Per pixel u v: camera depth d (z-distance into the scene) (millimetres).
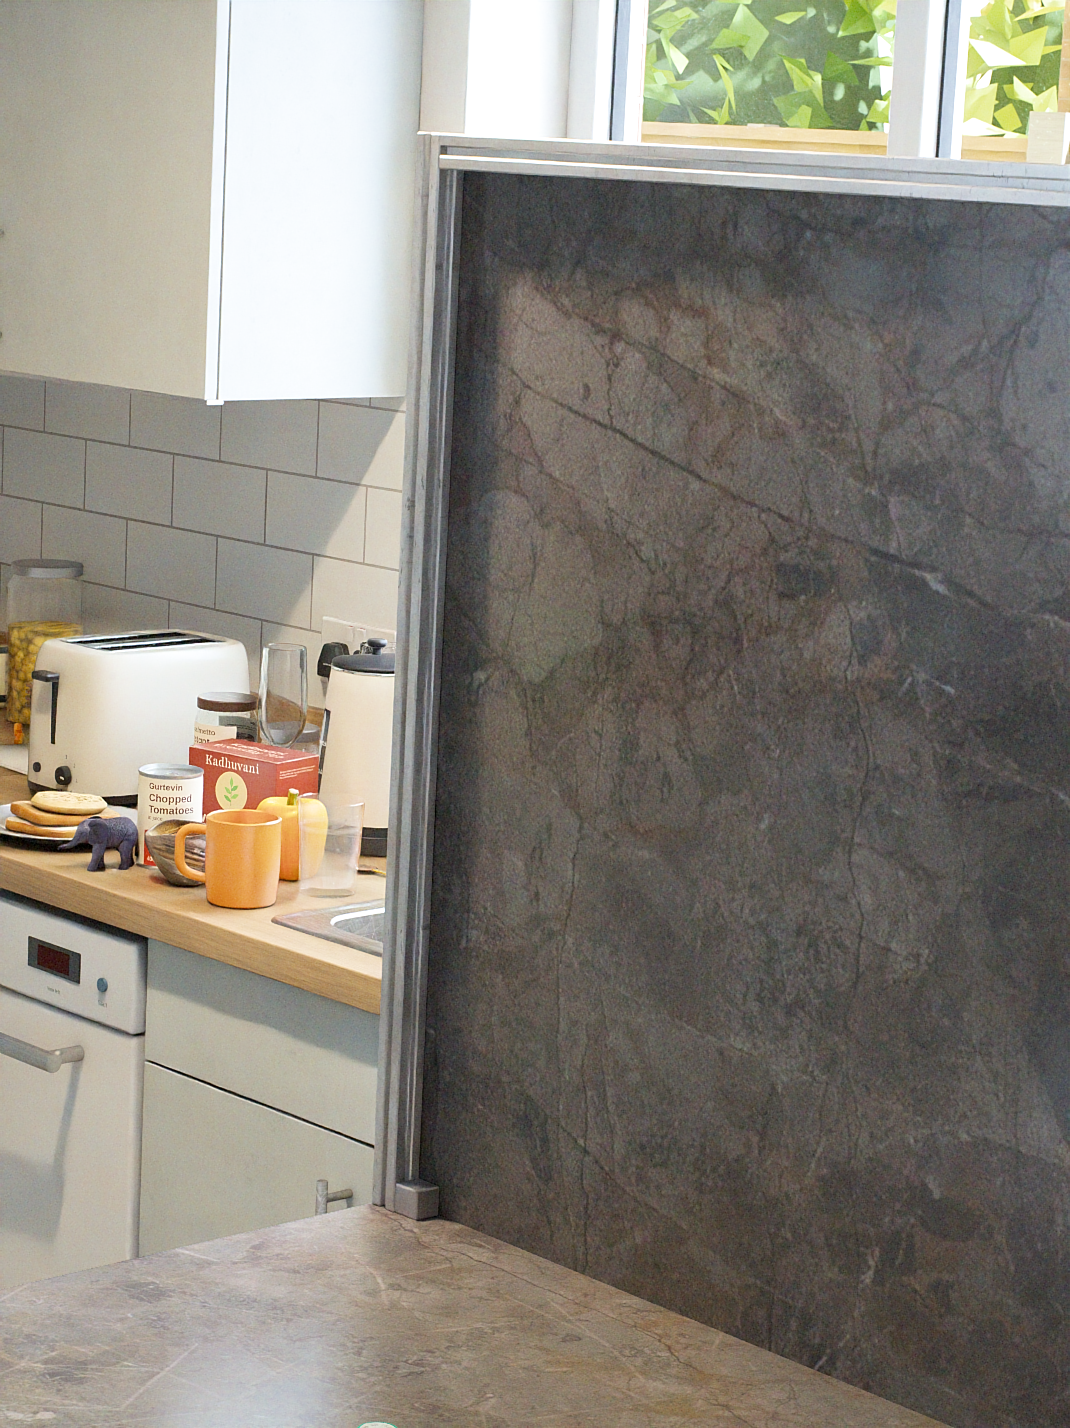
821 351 2504
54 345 4118
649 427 2647
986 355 2386
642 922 2698
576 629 2729
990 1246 2449
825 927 2547
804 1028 2572
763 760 2582
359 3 3978
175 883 3657
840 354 2490
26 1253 3815
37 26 4089
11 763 4280
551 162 2665
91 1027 3686
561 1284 2758
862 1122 2535
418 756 2856
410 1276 2759
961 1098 2459
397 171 4061
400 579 2844
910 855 2477
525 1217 2834
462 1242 2850
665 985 2684
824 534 2516
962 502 2413
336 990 3356
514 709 2793
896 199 2437
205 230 3883
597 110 4100
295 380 4000
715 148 2528
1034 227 2345
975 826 2428
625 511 2675
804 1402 2525
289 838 3688
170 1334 2600
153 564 4533
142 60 3943
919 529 2446
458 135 2744
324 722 3899
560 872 2766
